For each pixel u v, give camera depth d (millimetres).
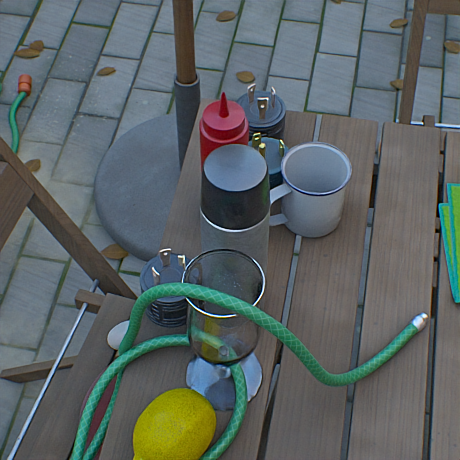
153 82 2322
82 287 1939
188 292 821
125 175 2046
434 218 1124
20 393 1788
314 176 1124
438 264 1093
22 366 1767
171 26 2454
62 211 1336
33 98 2284
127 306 1378
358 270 1076
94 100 2279
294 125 1220
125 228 1969
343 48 2401
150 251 1941
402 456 934
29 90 2273
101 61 2369
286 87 2313
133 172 2046
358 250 1094
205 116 985
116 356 1568
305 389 980
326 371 900
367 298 1052
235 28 2453
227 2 2516
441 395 977
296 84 2320
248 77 2326
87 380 1302
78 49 2396
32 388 1791
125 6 2502
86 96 2288
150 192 2004
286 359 1003
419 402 971
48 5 2506
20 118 2242
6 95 2291
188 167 1174
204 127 988
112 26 2457
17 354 1837
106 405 1187
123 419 959
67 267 1978
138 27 2450
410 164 1178
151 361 1001
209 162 852
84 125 2228
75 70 2346
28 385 1795
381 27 2451
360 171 1171
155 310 1009
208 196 853
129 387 982
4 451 1713
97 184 2050
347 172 1058
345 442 1725
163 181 2013
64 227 1339
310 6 2505
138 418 906
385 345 1014
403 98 1598
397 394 977
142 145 2101
